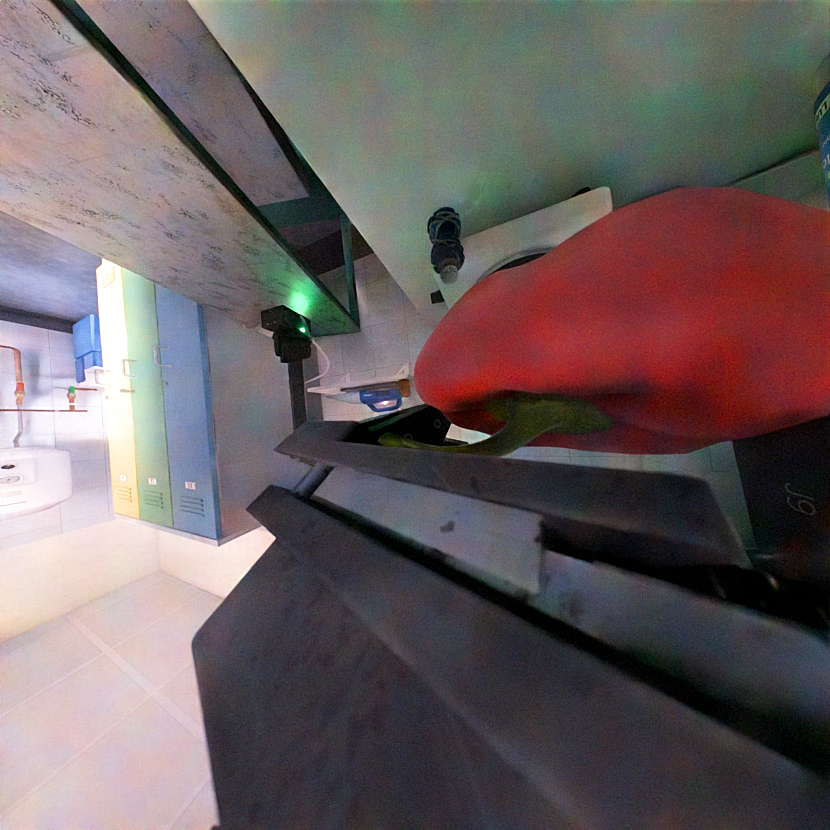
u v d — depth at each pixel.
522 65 0.159
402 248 0.321
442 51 0.151
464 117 0.184
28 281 1.170
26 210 0.295
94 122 0.217
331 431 0.055
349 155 0.206
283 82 0.160
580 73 0.164
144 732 0.870
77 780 0.758
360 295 1.058
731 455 0.409
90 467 1.639
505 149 0.208
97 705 0.967
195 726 0.878
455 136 0.196
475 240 0.286
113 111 0.211
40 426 1.477
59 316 1.516
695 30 0.148
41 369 1.502
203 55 0.375
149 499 0.853
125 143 0.234
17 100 0.200
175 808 0.689
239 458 0.766
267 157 0.521
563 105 0.181
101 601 1.585
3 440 1.361
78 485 1.585
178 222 0.325
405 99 0.172
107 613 1.473
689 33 0.149
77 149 0.236
